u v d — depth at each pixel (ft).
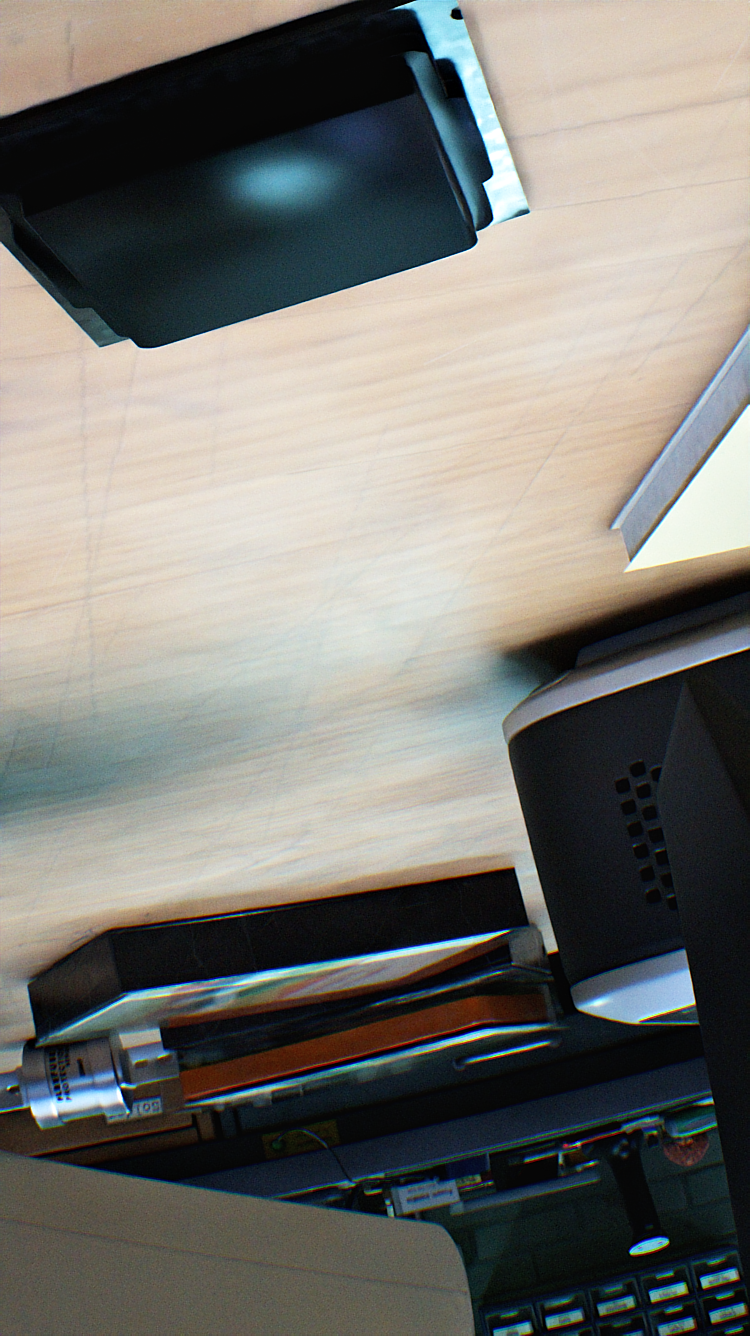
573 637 1.003
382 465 0.722
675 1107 7.027
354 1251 0.827
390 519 0.777
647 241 0.602
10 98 0.462
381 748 1.136
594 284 0.621
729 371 0.710
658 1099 6.211
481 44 0.483
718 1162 13.007
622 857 0.923
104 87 0.466
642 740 0.940
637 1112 6.242
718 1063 0.343
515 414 0.706
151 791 1.113
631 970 0.907
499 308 0.622
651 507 0.806
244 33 0.458
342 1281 0.802
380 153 0.484
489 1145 6.197
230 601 0.827
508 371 0.669
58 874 1.280
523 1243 12.880
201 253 0.510
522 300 0.620
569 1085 6.364
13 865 1.226
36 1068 2.070
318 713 1.029
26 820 1.118
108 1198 0.840
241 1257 0.808
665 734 0.937
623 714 0.950
